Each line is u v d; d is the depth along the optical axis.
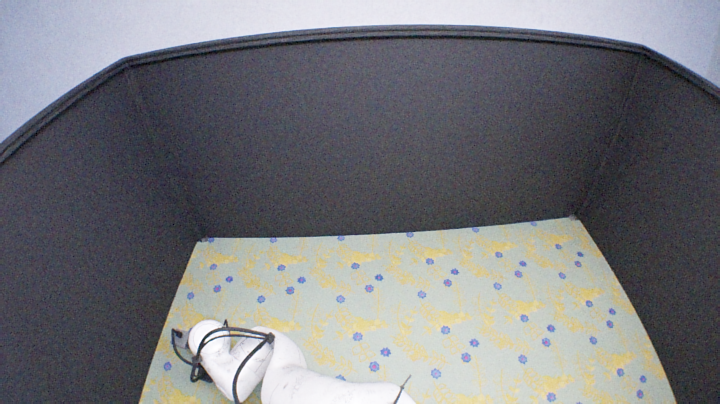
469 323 0.728
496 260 0.880
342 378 0.641
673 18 0.664
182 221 0.922
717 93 0.383
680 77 0.498
